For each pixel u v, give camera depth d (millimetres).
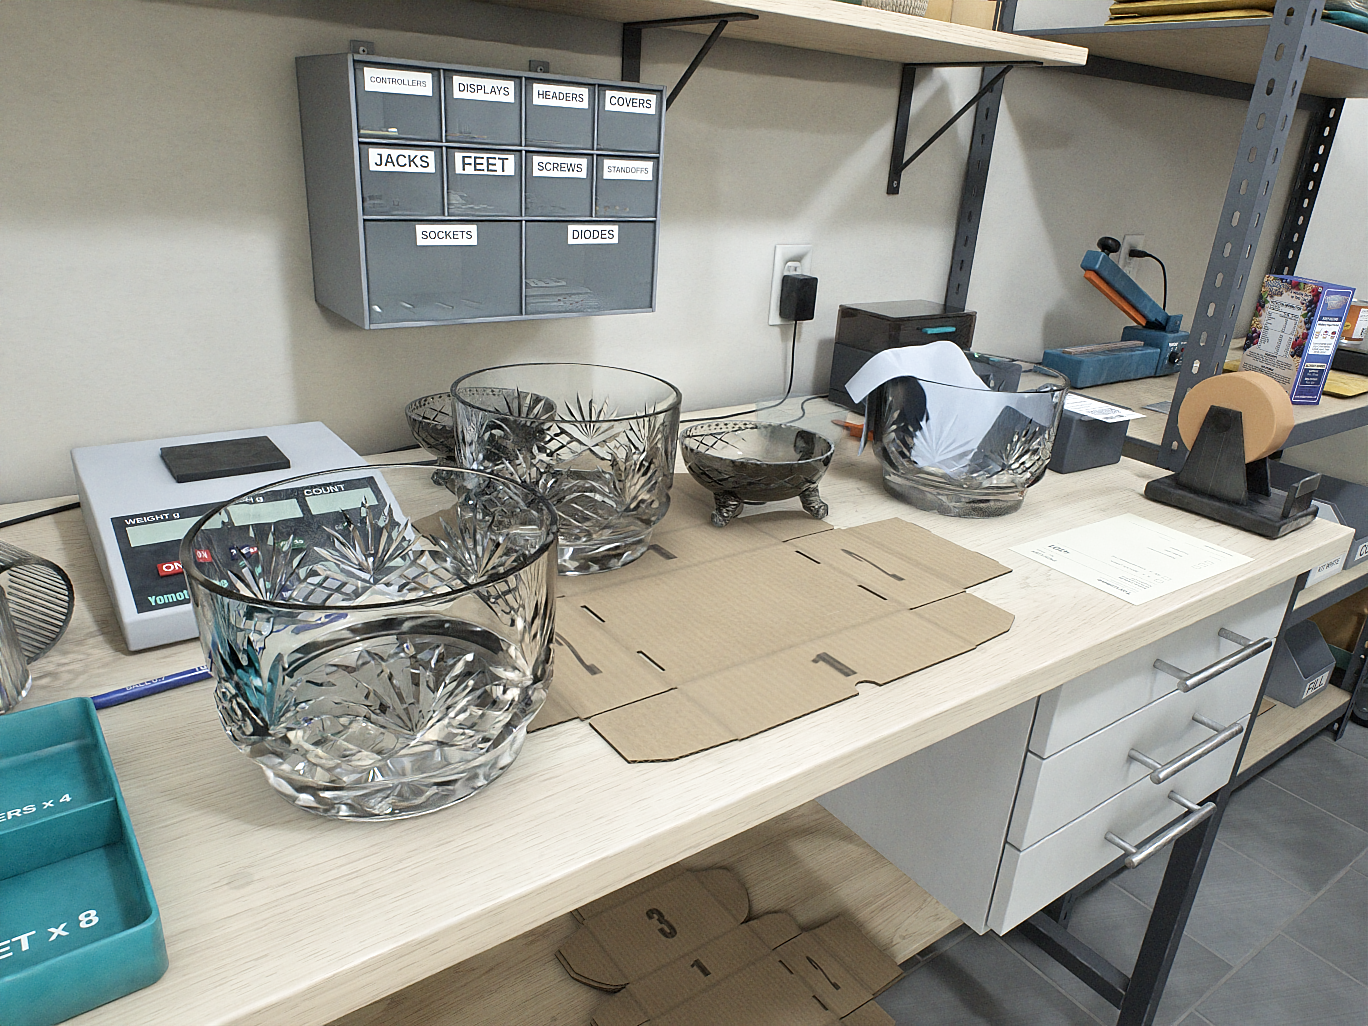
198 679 638
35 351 876
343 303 927
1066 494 1114
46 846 471
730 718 635
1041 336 1801
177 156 890
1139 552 960
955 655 736
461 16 996
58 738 556
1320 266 2410
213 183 915
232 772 556
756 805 577
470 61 1016
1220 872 1845
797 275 1367
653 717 630
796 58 1261
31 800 517
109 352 911
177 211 905
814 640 742
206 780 548
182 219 910
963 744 925
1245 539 1015
